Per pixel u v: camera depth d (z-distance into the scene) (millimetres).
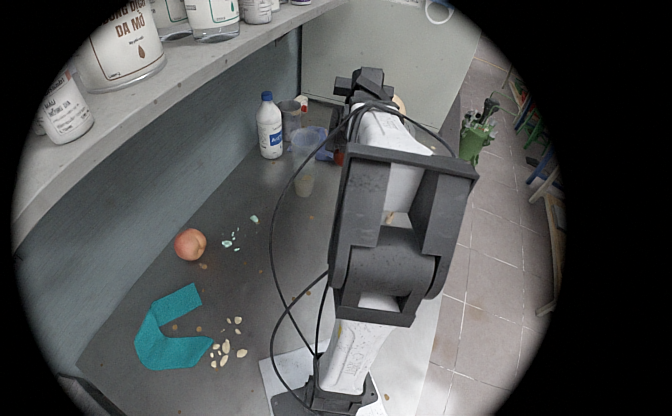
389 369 473
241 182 775
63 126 172
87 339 509
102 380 457
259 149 866
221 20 279
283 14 389
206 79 271
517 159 2113
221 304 557
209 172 724
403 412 426
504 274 1456
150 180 537
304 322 532
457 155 842
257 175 792
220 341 511
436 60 709
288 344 507
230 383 465
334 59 864
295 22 386
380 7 662
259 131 755
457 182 163
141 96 225
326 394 304
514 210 1755
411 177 195
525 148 2203
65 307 434
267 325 529
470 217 1721
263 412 435
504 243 1588
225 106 672
